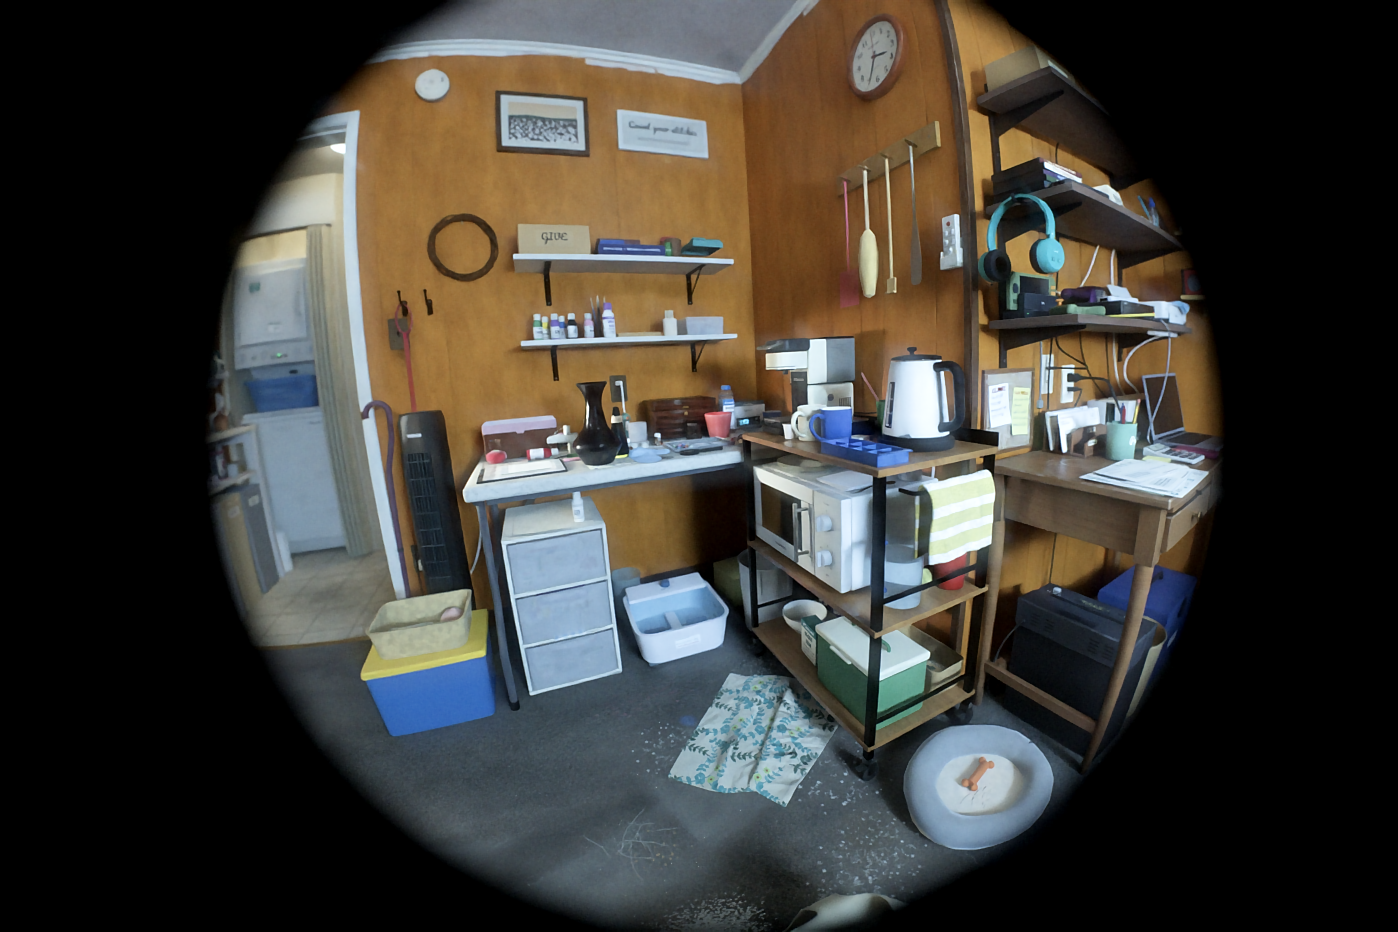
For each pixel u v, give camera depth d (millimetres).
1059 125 1006
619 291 1837
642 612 1759
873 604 920
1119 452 1004
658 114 1801
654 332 1732
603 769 1077
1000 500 1081
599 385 1309
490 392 1690
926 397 996
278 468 2426
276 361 2372
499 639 1282
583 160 1712
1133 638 790
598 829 901
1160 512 736
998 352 1117
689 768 1072
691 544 2107
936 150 1072
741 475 2168
